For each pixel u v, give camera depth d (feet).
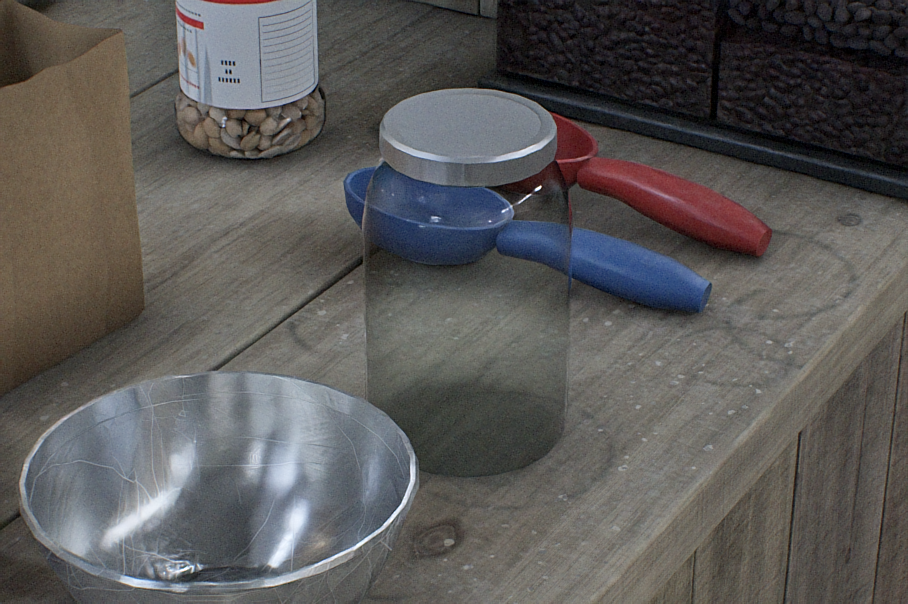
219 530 3.169
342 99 4.520
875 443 4.426
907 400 4.543
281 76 4.197
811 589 4.306
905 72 4.101
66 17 4.887
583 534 3.231
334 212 4.095
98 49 3.485
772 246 3.988
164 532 3.151
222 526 3.172
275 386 3.160
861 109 4.137
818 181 4.211
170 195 4.152
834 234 4.028
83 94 3.482
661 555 3.271
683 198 3.944
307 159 4.283
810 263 3.934
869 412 4.339
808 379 3.641
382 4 4.955
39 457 2.996
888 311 3.923
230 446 3.184
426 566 3.163
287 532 3.158
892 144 4.134
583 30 4.374
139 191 4.165
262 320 3.757
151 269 3.907
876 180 4.149
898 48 4.064
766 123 4.250
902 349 4.431
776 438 3.578
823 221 4.071
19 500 2.896
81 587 2.819
